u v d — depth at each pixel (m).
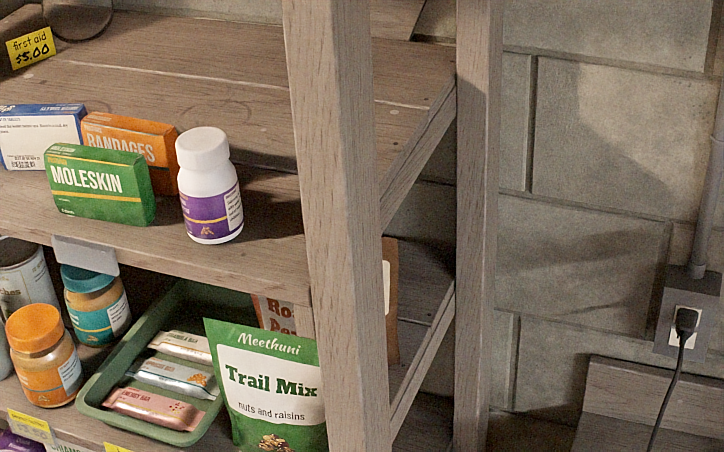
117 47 1.150
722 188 1.092
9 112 0.886
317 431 0.928
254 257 0.786
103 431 1.031
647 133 1.090
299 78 0.635
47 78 1.092
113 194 0.815
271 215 0.834
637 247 1.185
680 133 1.073
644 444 1.290
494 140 1.114
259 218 0.831
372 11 1.110
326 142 0.658
